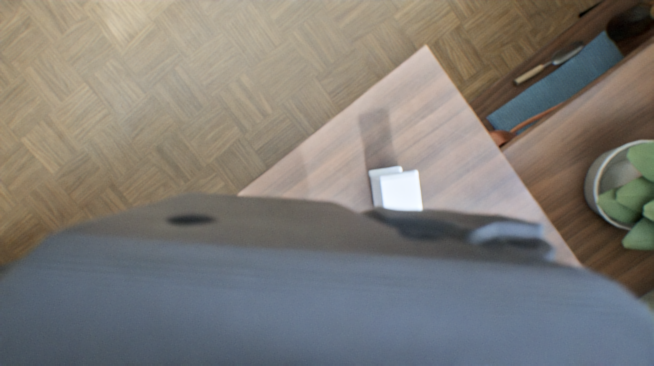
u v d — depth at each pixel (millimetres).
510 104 807
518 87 806
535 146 367
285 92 965
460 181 233
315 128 977
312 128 977
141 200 1021
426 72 223
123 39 955
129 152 1001
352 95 961
